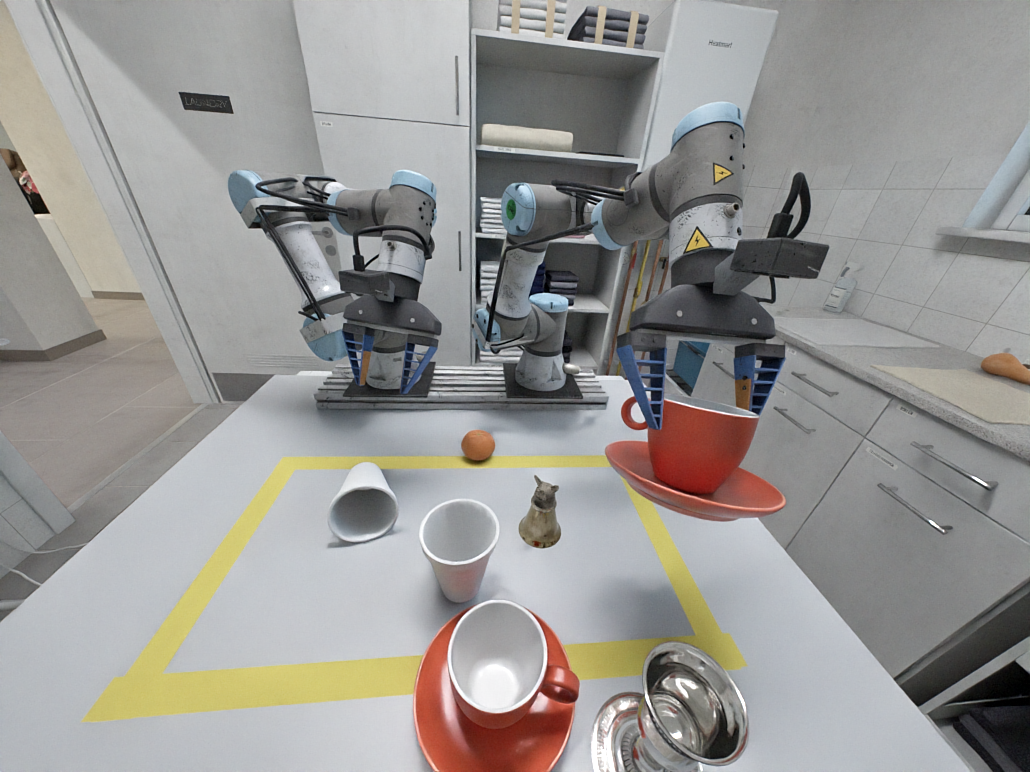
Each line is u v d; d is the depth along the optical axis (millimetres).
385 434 725
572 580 475
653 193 360
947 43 1307
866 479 1027
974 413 825
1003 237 1124
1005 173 1185
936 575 869
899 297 1450
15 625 388
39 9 1330
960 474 827
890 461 967
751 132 1846
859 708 372
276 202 568
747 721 246
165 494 556
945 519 853
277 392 838
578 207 577
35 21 1342
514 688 354
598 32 1343
